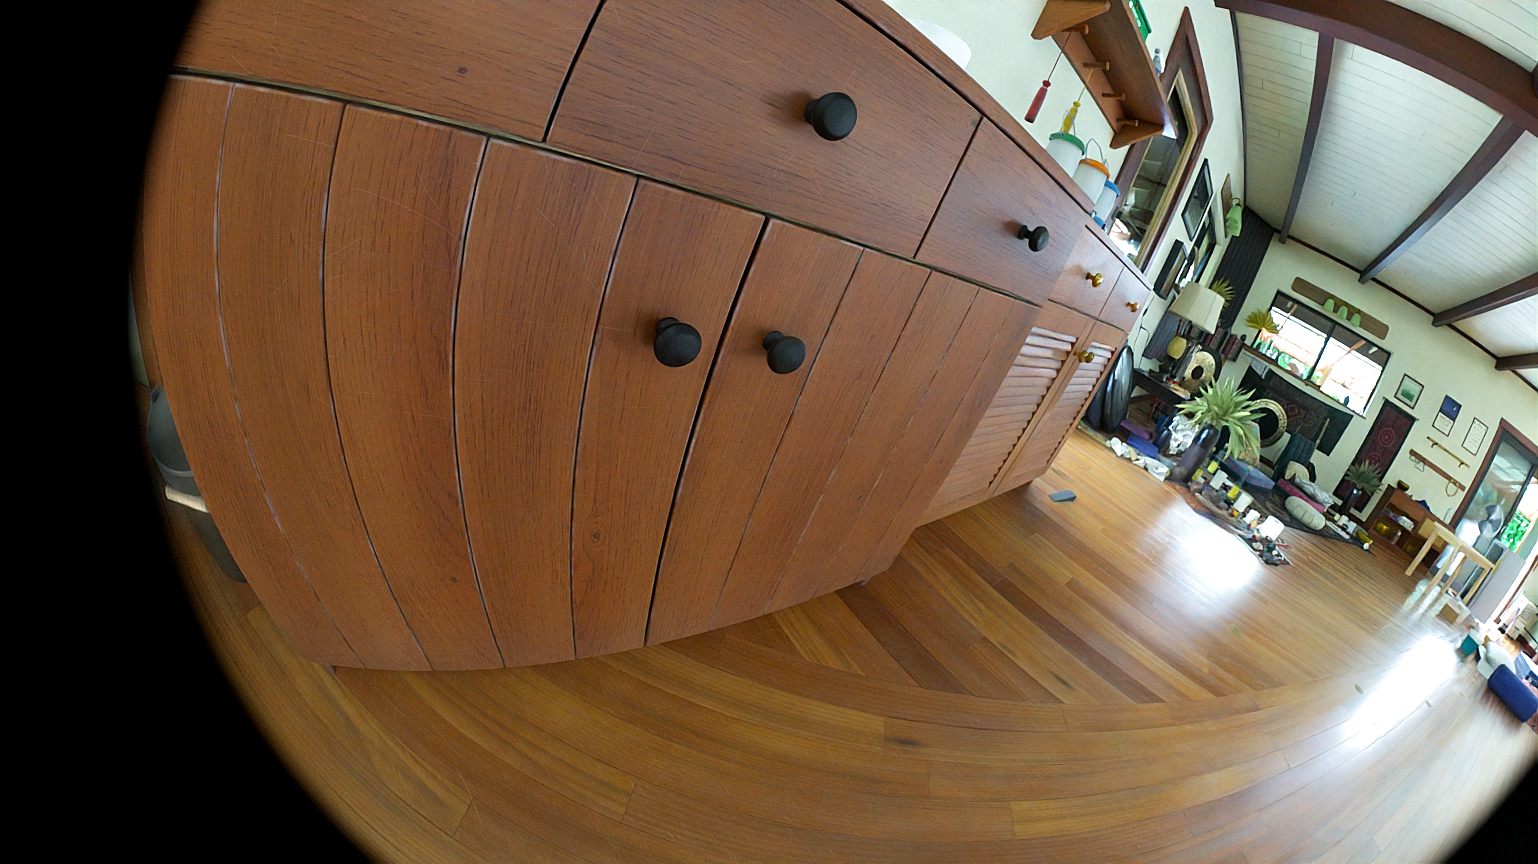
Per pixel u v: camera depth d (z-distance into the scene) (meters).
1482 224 1.452
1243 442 2.179
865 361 0.462
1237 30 1.972
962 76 0.367
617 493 0.322
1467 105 0.962
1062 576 1.097
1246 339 4.694
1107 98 1.283
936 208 0.431
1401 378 3.273
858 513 0.608
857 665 0.623
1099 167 0.958
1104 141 1.425
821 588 0.657
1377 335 3.547
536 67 0.166
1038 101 1.003
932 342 0.526
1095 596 1.047
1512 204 1.051
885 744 0.483
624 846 0.181
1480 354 2.488
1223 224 3.831
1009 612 0.891
